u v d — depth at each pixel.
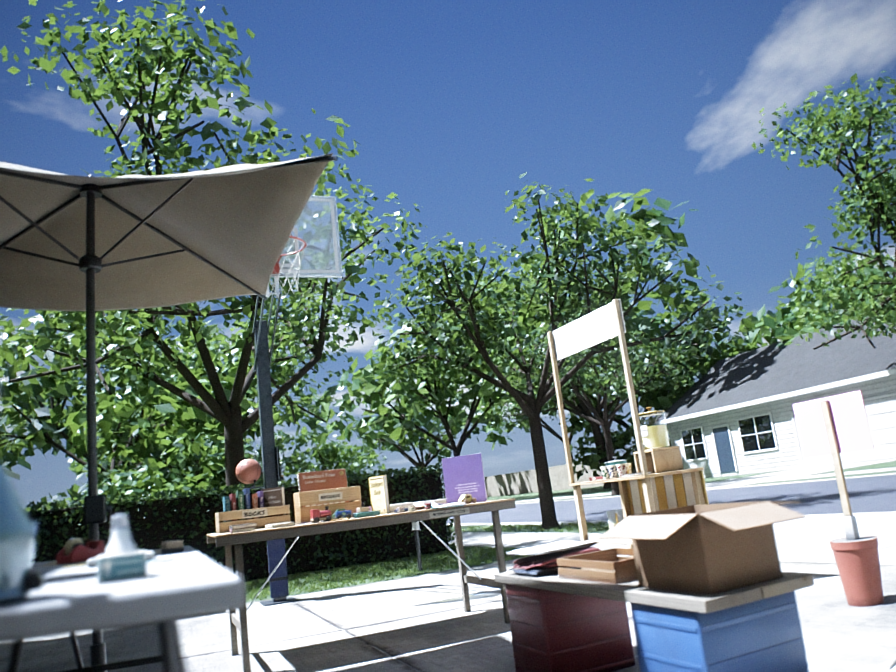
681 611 2.095
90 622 0.903
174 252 3.779
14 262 3.625
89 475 3.010
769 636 2.120
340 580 7.593
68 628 0.893
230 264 4.058
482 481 4.555
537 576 2.971
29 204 3.226
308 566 9.381
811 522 7.602
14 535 0.938
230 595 0.977
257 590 7.648
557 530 11.300
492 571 6.995
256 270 3.878
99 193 3.313
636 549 2.386
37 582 0.962
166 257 3.916
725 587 2.083
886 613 3.208
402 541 9.951
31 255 3.608
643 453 4.599
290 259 5.875
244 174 3.017
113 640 5.206
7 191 3.056
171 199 3.280
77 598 0.914
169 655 1.057
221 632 5.099
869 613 3.259
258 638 4.693
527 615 2.977
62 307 3.917
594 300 12.548
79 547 2.071
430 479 10.334
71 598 0.918
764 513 2.114
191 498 8.996
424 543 10.065
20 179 3.028
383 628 4.567
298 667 3.691
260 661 3.943
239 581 0.989
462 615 4.710
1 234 3.358
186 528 8.921
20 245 3.557
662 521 2.200
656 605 2.179
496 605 4.947
